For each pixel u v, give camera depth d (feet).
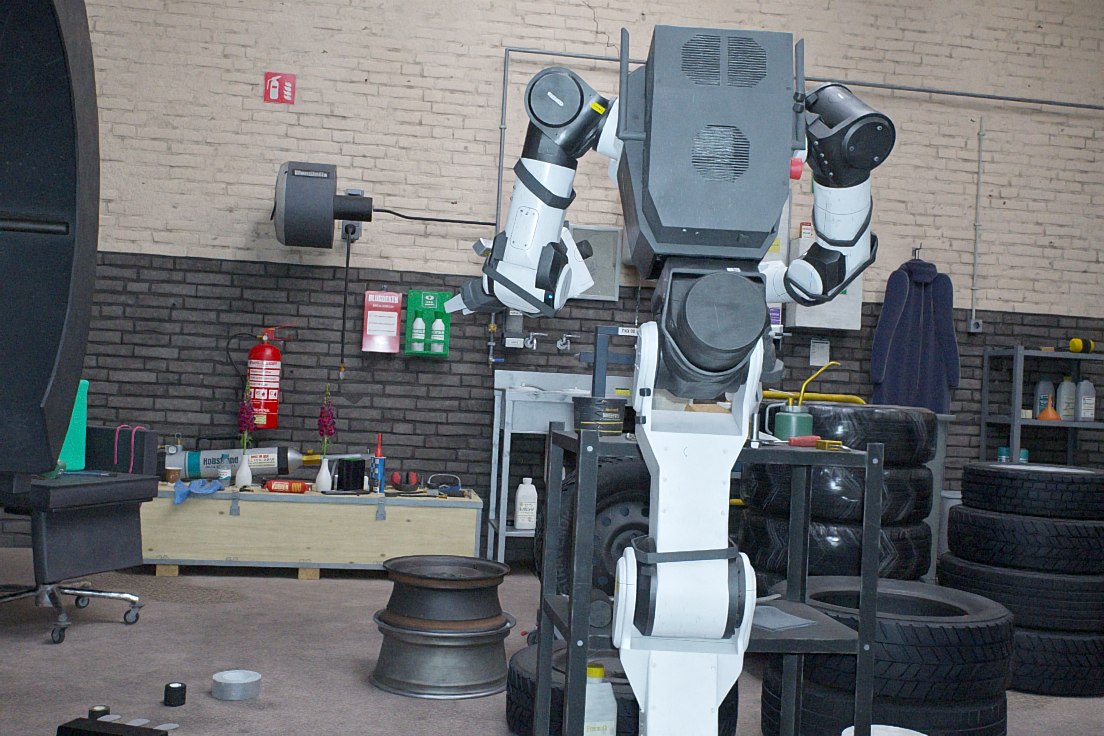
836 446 7.042
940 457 14.590
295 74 17.969
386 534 16.046
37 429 7.123
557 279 5.665
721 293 4.698
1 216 7.513
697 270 4.908
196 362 17.694
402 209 18.246
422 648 10.483
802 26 19.362
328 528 15.917
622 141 5.382
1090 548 11.718
